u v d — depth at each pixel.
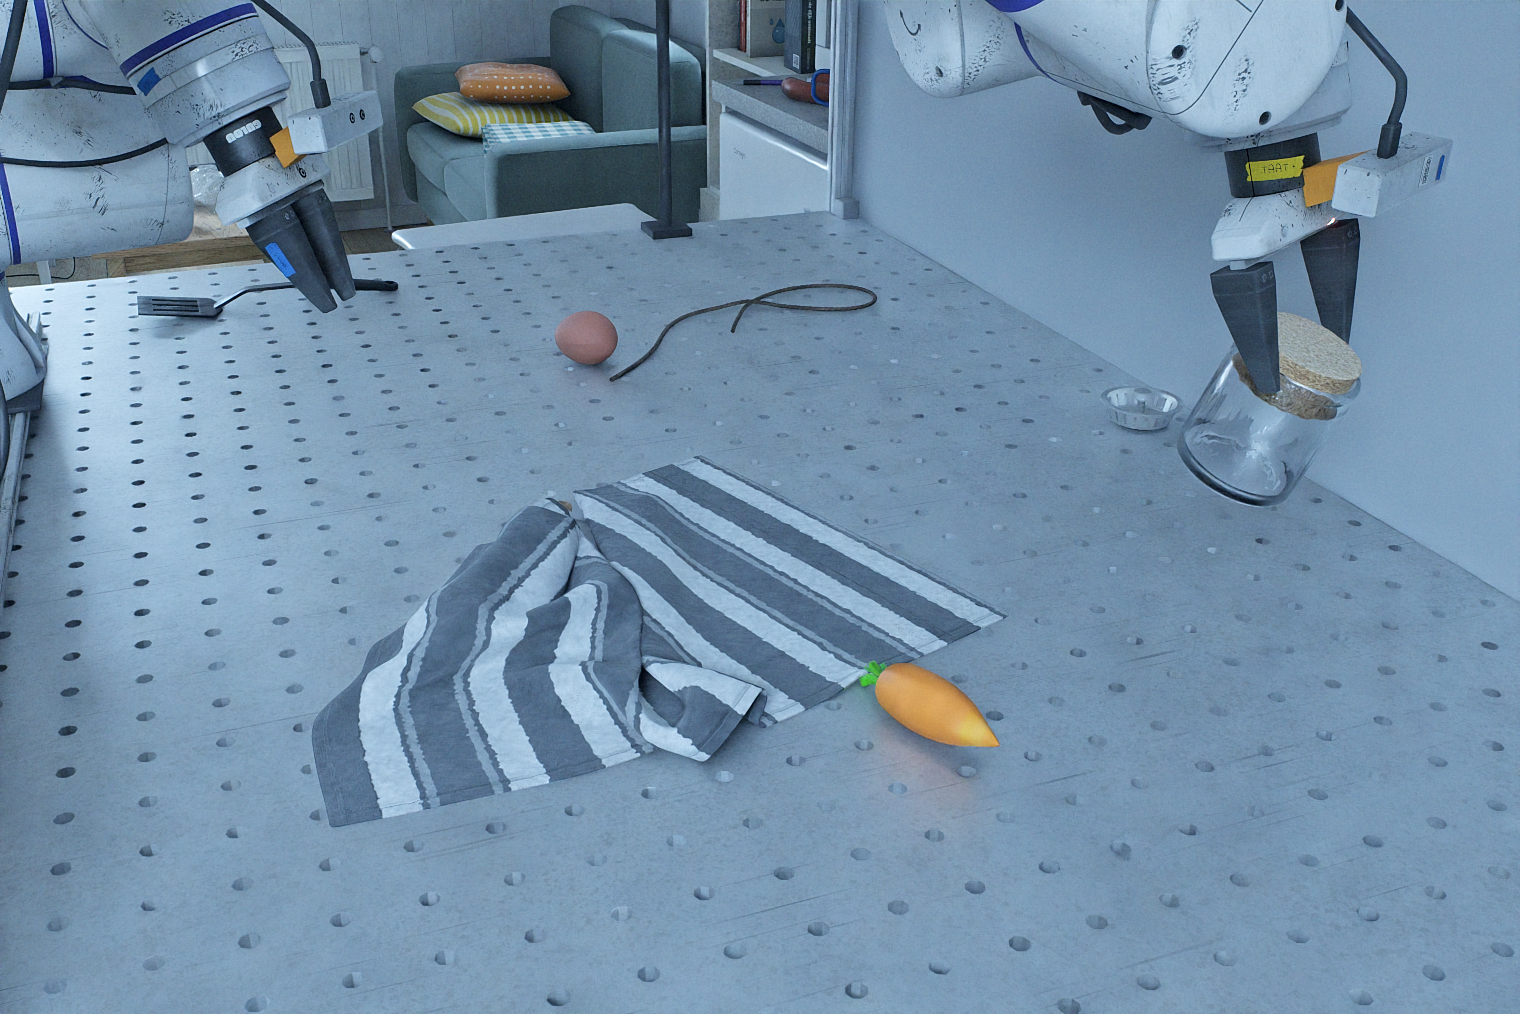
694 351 1.696
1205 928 0.837
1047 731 1.013
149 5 0.960
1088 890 0.866
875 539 1.272
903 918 0.843
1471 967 0.809
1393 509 1.296
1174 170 1.510
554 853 0.892
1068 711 1.036
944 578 1.210
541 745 0.989
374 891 0.859
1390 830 0.918
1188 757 0.987
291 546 1.251
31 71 1.060
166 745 0.988
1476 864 0.888
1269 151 0.841
